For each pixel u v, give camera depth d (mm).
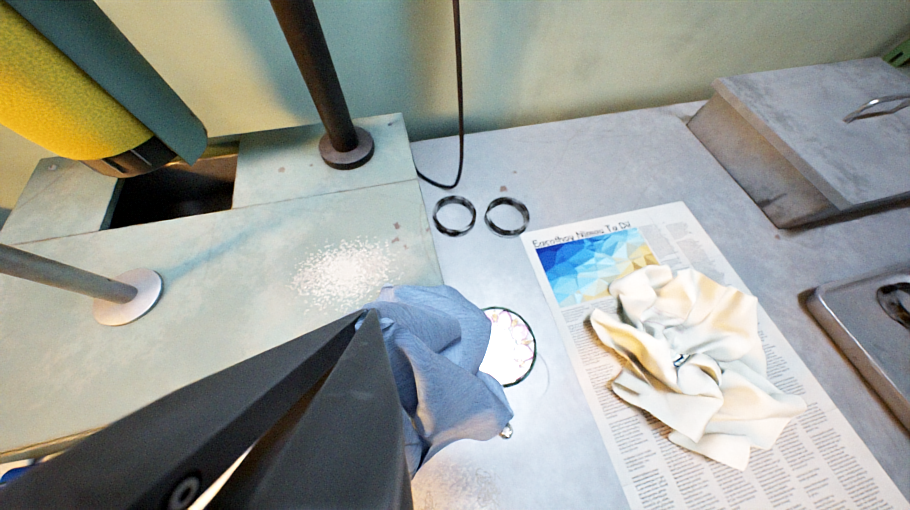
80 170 329
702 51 516
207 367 240
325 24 344
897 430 329
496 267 403
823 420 330
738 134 478
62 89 201
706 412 280
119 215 395
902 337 378
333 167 345
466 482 290
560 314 375
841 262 431
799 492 297
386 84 428
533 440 310
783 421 293
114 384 232
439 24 374
